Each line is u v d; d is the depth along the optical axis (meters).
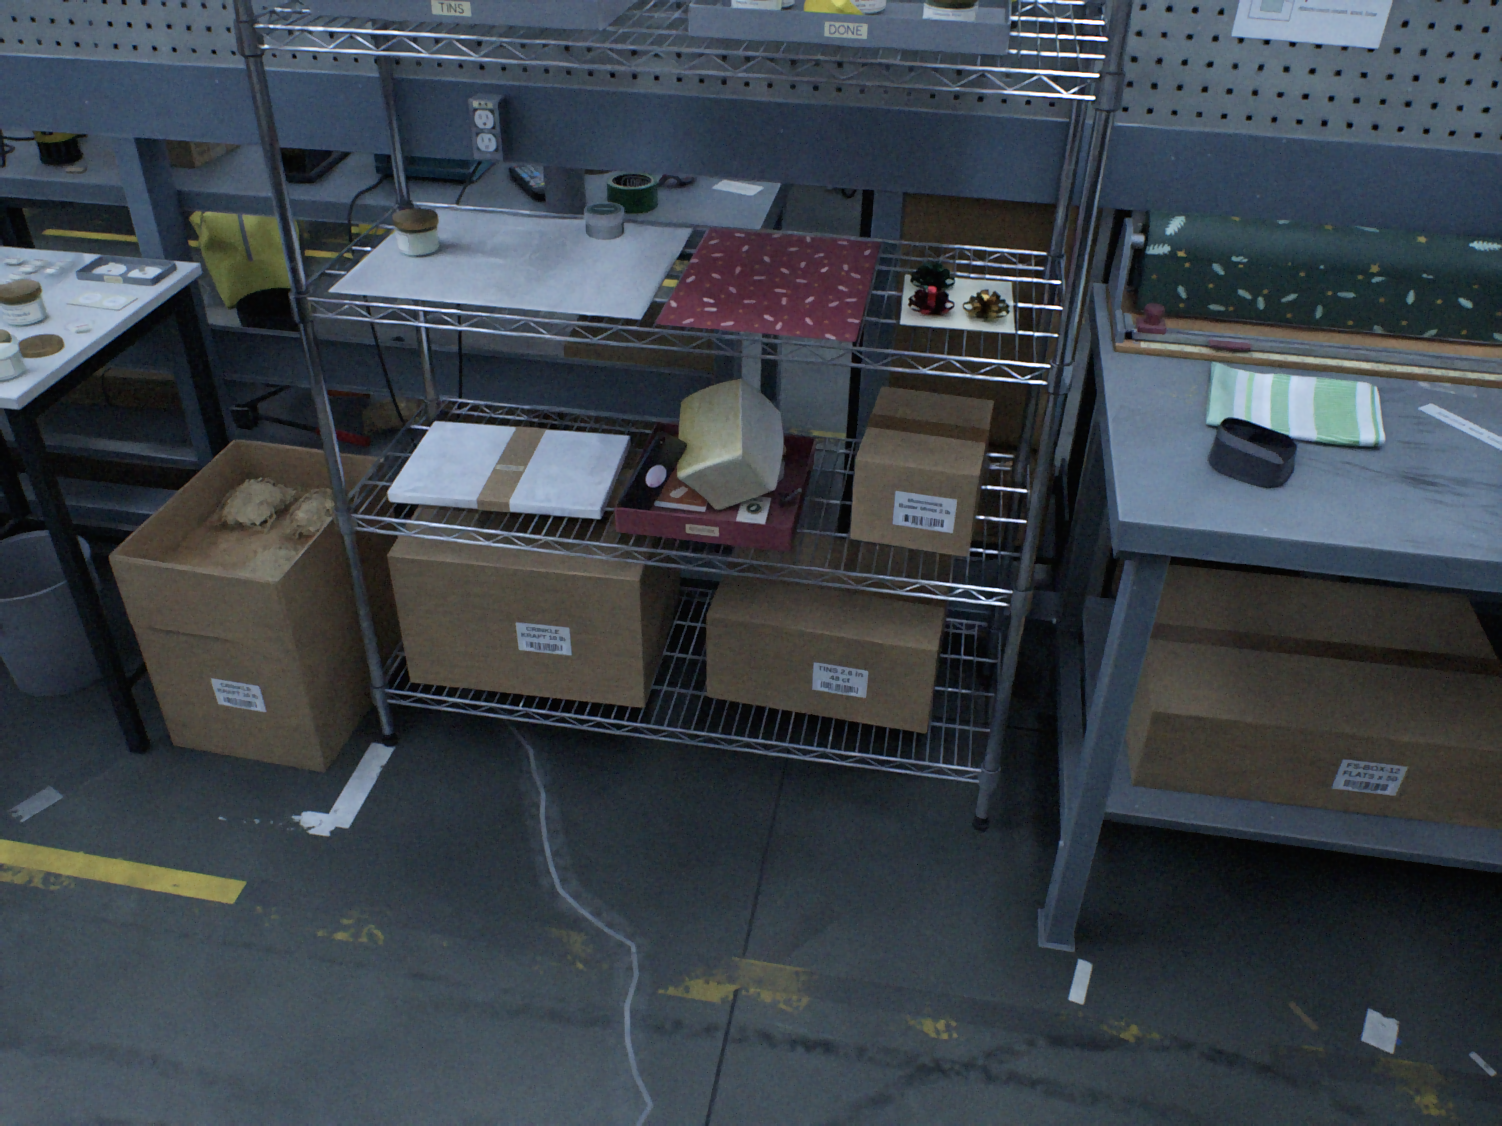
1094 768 1.884
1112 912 2.184
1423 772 1.986
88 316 2.222
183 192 2.479
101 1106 1.857
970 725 2.349
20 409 2.017
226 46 2.190
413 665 2.392
